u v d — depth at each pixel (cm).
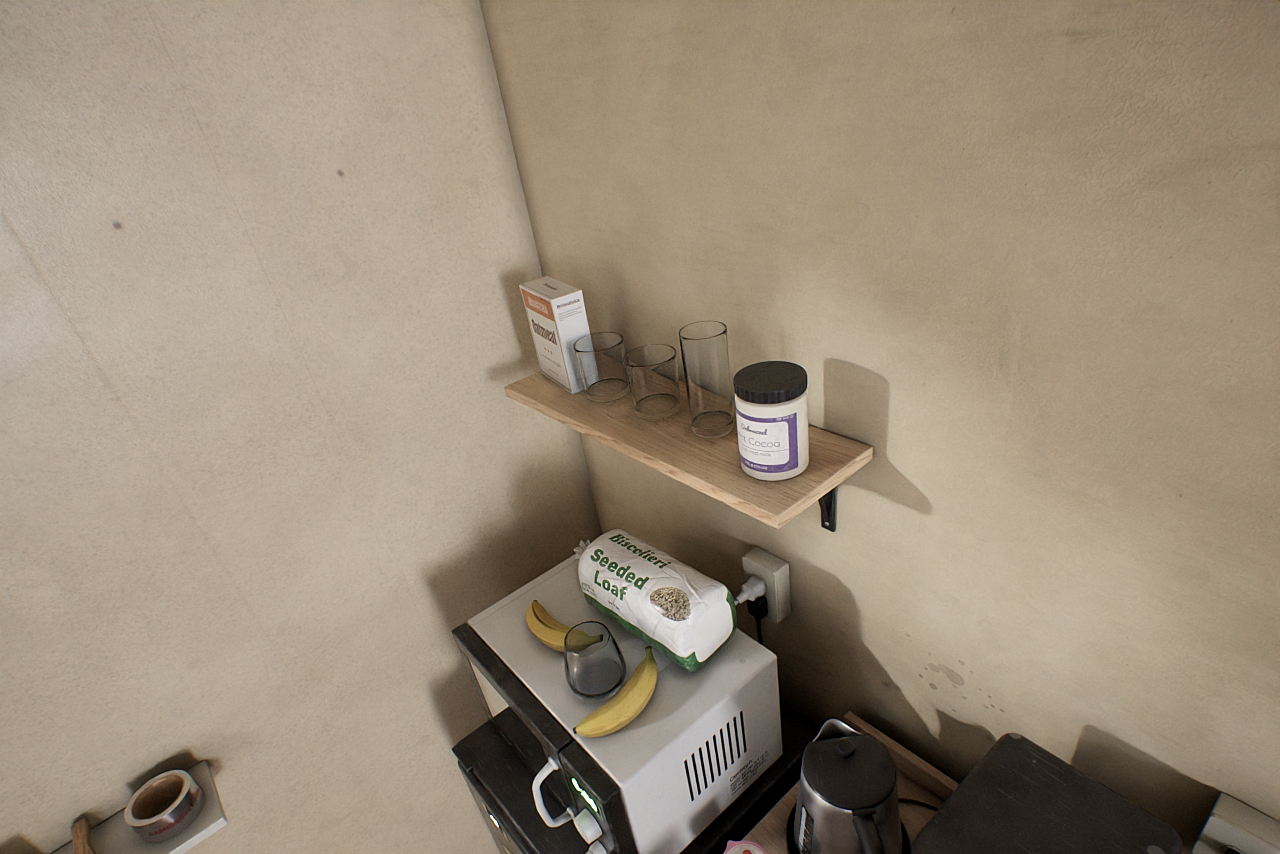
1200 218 52.4
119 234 88.4
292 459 111.9
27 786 102.5
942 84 61.9
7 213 81.1
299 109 96.6
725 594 98.9
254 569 113.7
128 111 85.1
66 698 102.0
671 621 96.0
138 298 91.9
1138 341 59.4
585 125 101.7
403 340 117.3
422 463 127.4
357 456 118.8
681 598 96.8
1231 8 46.1
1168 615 68.4
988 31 57.3
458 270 119.6
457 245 118.0
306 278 104.4
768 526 112.5
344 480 118.7
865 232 74.5
